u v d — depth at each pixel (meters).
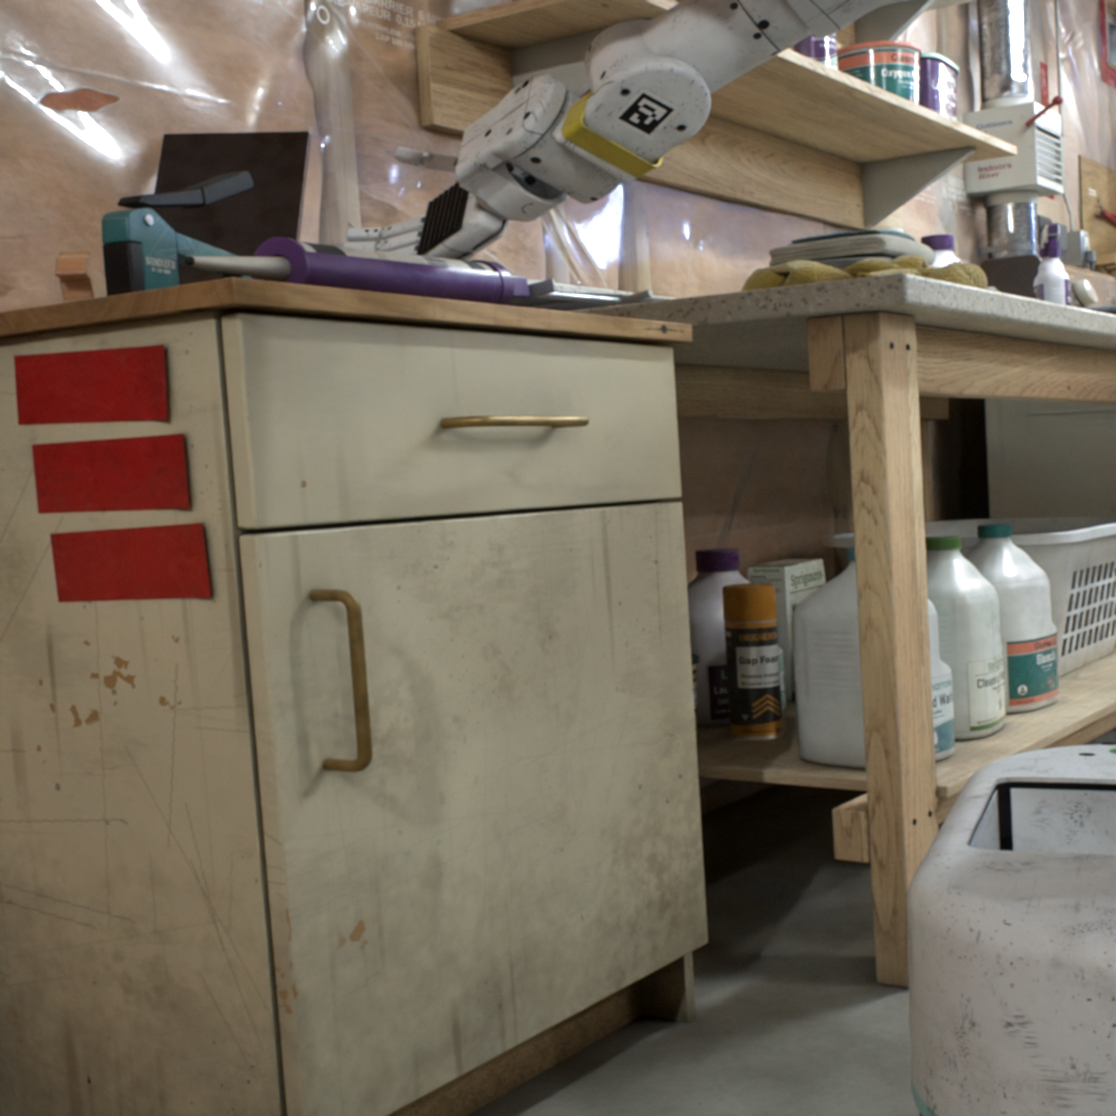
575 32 1.880
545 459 1.268
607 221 2.160
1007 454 3.001
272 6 1.649
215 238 1.455
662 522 1.415
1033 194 3.248
